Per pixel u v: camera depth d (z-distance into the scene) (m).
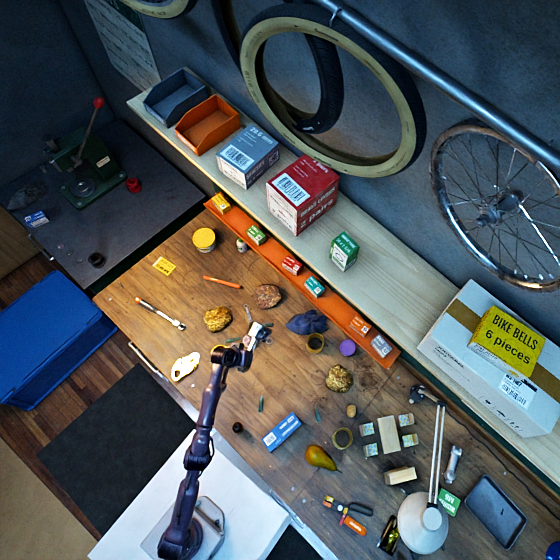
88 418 2.630
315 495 1.852
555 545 1.877
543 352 1.173
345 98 1.161
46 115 2.473
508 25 0.745
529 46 0.744
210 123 1.547
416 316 1.325
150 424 2.658
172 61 1.726
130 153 2.605
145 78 2.024
